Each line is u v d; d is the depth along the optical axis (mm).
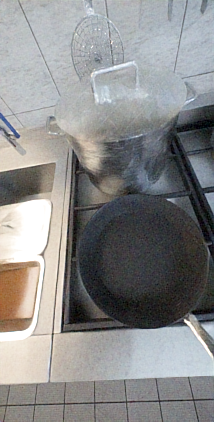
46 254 372
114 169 307
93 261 339
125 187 372
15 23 342
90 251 342
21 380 269
